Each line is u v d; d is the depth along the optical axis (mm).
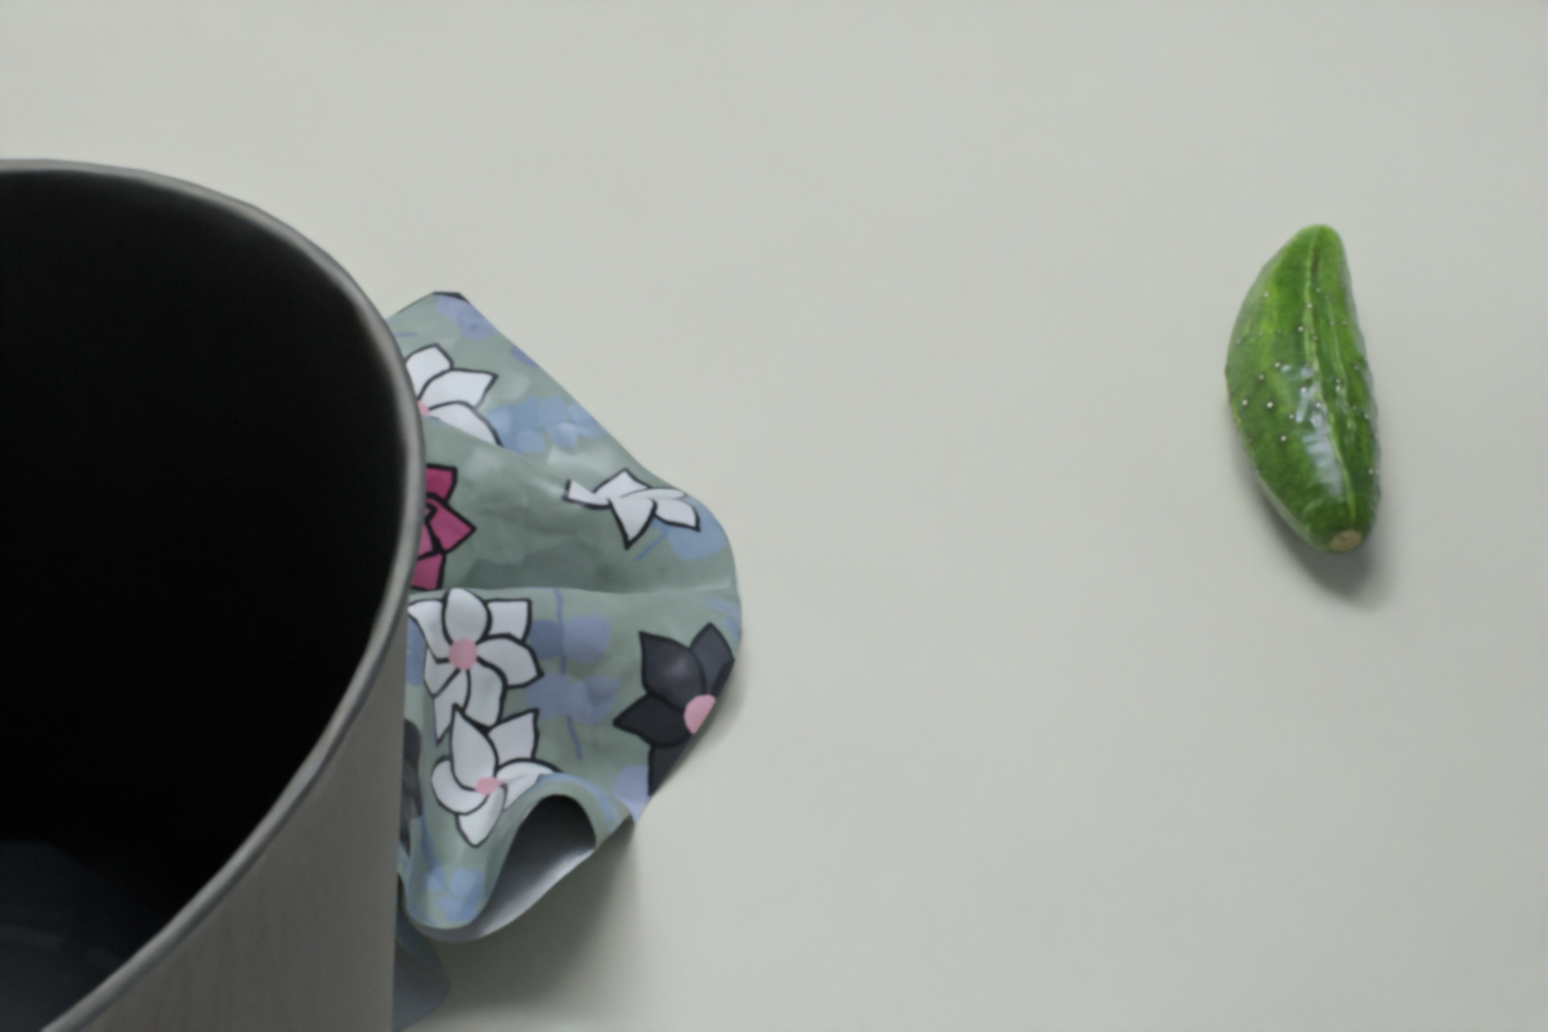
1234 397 990
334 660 700
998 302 1050
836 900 904
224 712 743
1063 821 920
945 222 1074
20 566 729
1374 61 1123
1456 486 998
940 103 1111
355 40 1135
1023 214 1076
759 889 906
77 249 672
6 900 777
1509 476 1001
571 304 1052
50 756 768
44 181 662
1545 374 1028
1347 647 959
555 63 1126
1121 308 1048
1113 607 969
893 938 895
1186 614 967
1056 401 1023
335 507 672
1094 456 1008
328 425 662
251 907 566
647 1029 878
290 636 712
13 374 694
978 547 985
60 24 1142
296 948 594
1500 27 1133
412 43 1133
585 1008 882
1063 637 962
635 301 1052
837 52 1128
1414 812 921
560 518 959
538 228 1074
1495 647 958
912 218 1076
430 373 1021
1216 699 947
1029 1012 880
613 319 1047
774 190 1085
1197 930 896
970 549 984
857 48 1129
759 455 1009
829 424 1017
